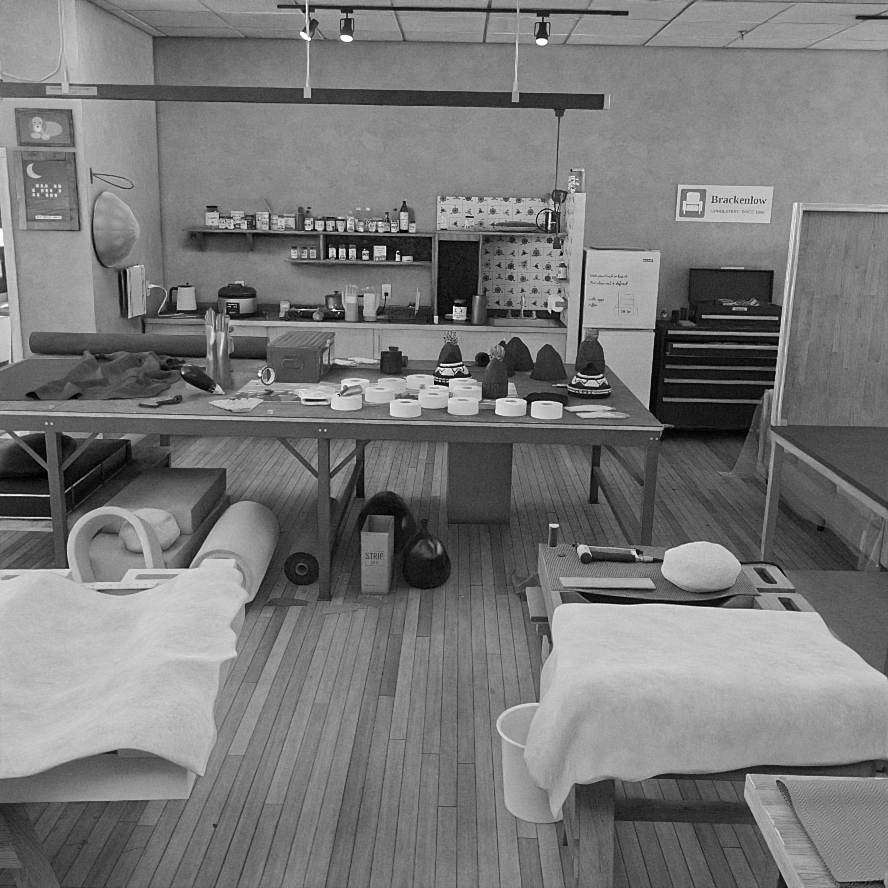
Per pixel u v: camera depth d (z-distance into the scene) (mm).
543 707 2271
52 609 2606
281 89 4914
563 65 7420
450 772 3133
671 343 7225
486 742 3314
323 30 7029
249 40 7420
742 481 6597
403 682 3717
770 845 1525
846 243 4039
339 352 7386
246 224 7588
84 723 1994
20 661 2324
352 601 4464
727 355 7239
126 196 6940
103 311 6546
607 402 4719
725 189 7611
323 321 7368
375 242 7759
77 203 6206
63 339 5754
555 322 7601
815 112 7467
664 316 7682
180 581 2697
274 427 4273
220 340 4793
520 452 7246
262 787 3031
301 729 3370
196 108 7546
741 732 2173
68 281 6342
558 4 5958
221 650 2296
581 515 5789
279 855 2717
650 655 2325
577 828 2449
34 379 4979
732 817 2552
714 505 6044
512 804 2911
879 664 3438
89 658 2401
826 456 3686
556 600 2981
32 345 5757
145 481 5144
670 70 7415
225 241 7786
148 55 7346
